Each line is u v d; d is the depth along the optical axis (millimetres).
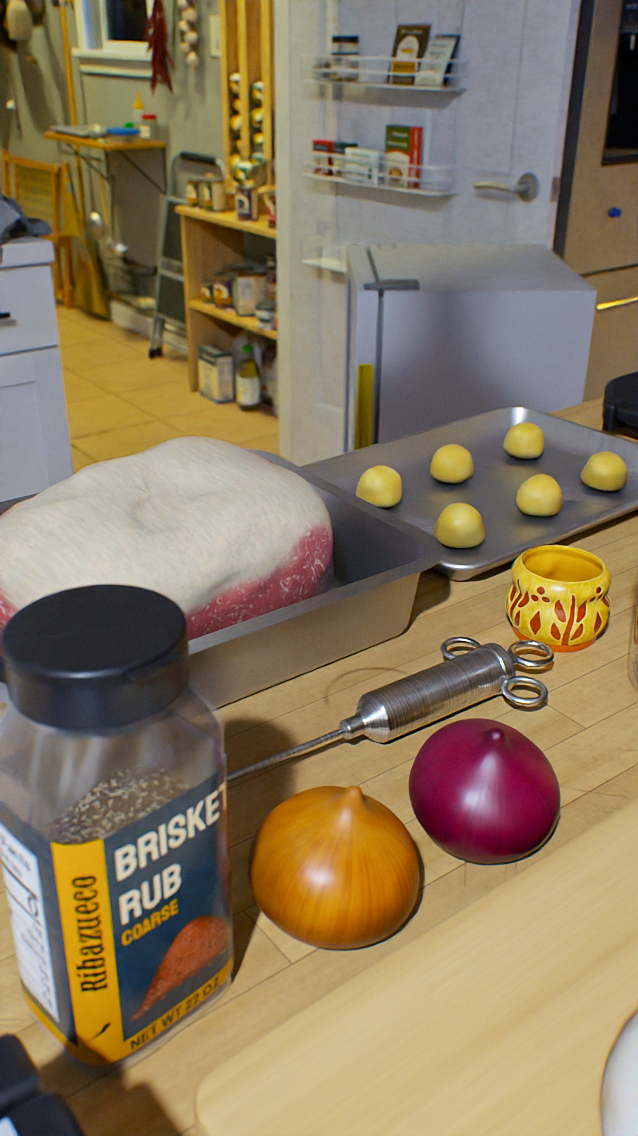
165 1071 427
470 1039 404
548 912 462
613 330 2954
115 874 381
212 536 645
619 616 759
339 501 784
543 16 2308
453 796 516
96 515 646
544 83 2352
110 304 5128
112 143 4260
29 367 2137
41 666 353
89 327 5053
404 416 2076
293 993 462
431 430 1036
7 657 362
